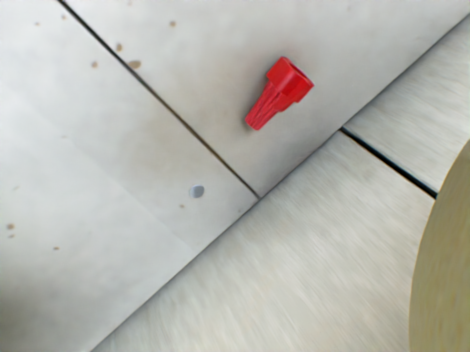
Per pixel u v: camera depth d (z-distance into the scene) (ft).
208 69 0.640
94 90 0.590
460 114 0.707
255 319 0.708
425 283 0.178
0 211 0.627
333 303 0.651
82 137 0.617
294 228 0.762
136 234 0.744
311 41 0.685
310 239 0.732
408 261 0.624
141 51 0.588
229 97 0.678
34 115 0.576
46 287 0.726
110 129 0.628
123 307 0.820
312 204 0.769
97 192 0.672
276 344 0.665
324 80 0.734
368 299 0.626
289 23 0.654
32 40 0.531
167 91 0.632
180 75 0.628
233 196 0.786
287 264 0.731
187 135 0.683
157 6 0.567
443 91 0.748
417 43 0.773
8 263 0.675
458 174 0.185
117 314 0.823
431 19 0.758
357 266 0.662
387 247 0.652
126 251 0.754
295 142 0.779
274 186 0.813
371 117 0.803
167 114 0.651
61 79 0.567
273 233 0.782
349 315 0.629
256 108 0.671
